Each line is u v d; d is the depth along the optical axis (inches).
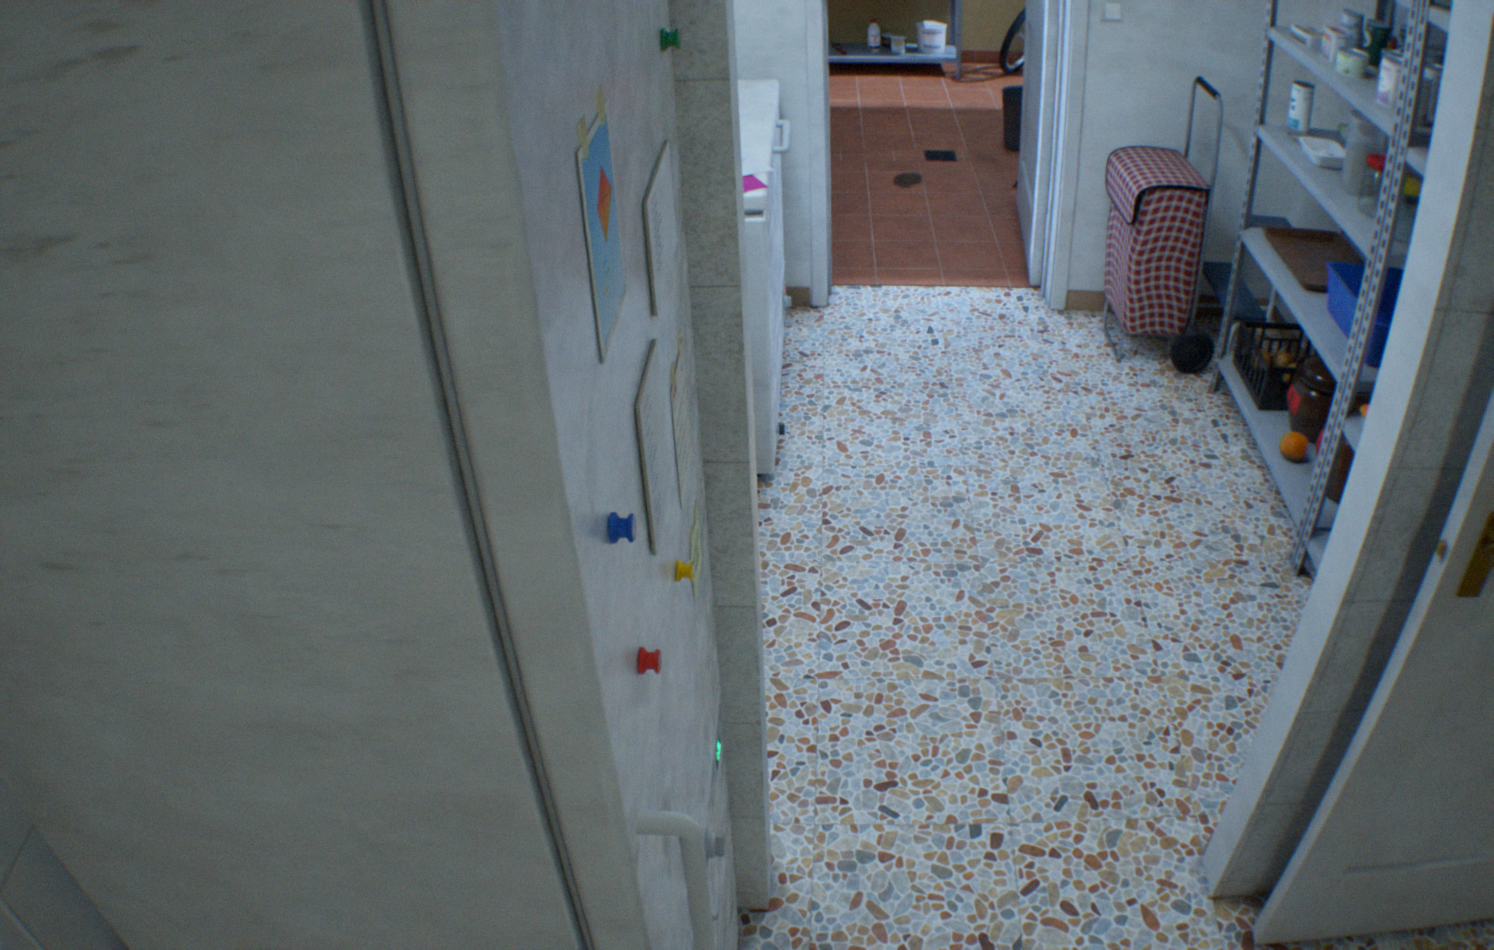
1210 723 92.56
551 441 24.39
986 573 110.73
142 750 33.05
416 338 22.81
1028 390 136.65
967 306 154.40
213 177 20.78
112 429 24.98
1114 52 130.03
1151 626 102.90
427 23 18.73
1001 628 104.45
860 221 178.35
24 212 21.44
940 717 96.32
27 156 20.59
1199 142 135.68
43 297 22.78
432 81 19.42
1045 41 136.88
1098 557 111.37
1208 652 99.42
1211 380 134.51
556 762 30.76
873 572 112.00
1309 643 63.87
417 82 19.44
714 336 52.90
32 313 23.08
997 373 140.11
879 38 241.78
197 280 22.28
